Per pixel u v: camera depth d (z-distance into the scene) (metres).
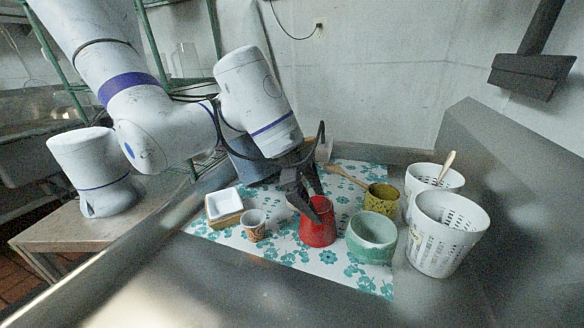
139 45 0.629
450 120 0.614
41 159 1.382
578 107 0.290
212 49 1.304
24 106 1.642
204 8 1.204
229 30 1.208
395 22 0.917
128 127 0.304
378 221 0.452
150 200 0.794
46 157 1.402
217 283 0.403
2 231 1.647
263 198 0.634
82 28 0.327
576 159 0.277
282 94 0.379
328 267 0.421
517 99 0.416
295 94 1.236
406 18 0.897
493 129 0.437
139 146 0.305
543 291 0.250
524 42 0.342
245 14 1.059
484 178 0.402
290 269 0.422
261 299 0.373
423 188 0.436
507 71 0.388
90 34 0.329
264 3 1.075
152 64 1.540
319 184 0.493
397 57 0.972
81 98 1.956
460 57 0.737
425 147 1.024
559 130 0.314
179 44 1.376
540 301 0.252
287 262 0.435
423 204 0.422
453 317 0.334
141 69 0.356
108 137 0.694
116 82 0.325
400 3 0.882
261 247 0.473
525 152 0.340
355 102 1.133
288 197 0.377
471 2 0.707
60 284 0.346
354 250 0.403
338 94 1.146
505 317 0.303
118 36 0.358
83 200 0.704
